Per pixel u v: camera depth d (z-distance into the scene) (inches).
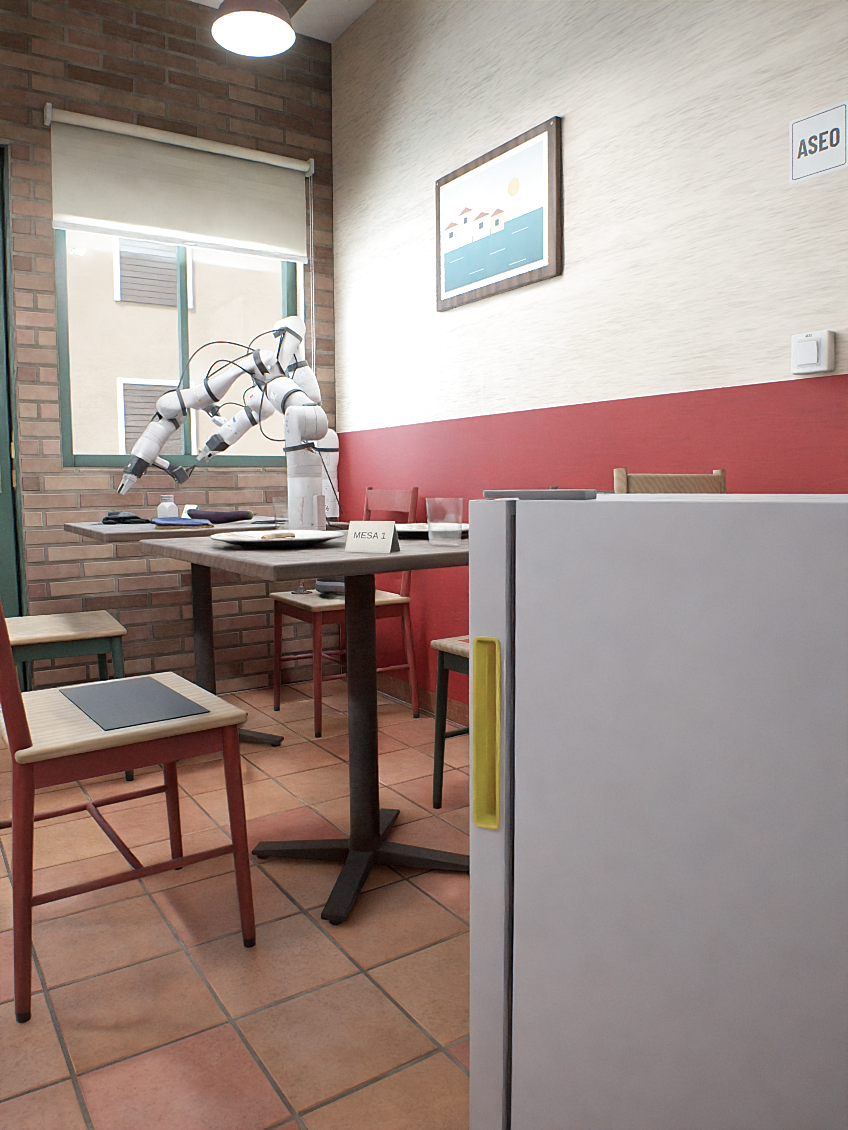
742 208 71.62
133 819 81.87
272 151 128.82
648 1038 30.64
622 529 29.22
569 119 88.66
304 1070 45.88
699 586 28.22
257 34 84.83
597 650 30.07
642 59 79.49
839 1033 27.46
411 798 87.53
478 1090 34.29
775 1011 28.40
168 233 120.06
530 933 32.44
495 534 31.41
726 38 71.28
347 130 130.17
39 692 62.54
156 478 123.13
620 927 30.72
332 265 136.74
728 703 28.16
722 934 29.00
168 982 54.34
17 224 108.99
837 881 27.08
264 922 62.37
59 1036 48.52
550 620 30.77
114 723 54.03
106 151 114.06
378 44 120.63
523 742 31.75
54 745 49.66
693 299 76.90
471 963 33.80
